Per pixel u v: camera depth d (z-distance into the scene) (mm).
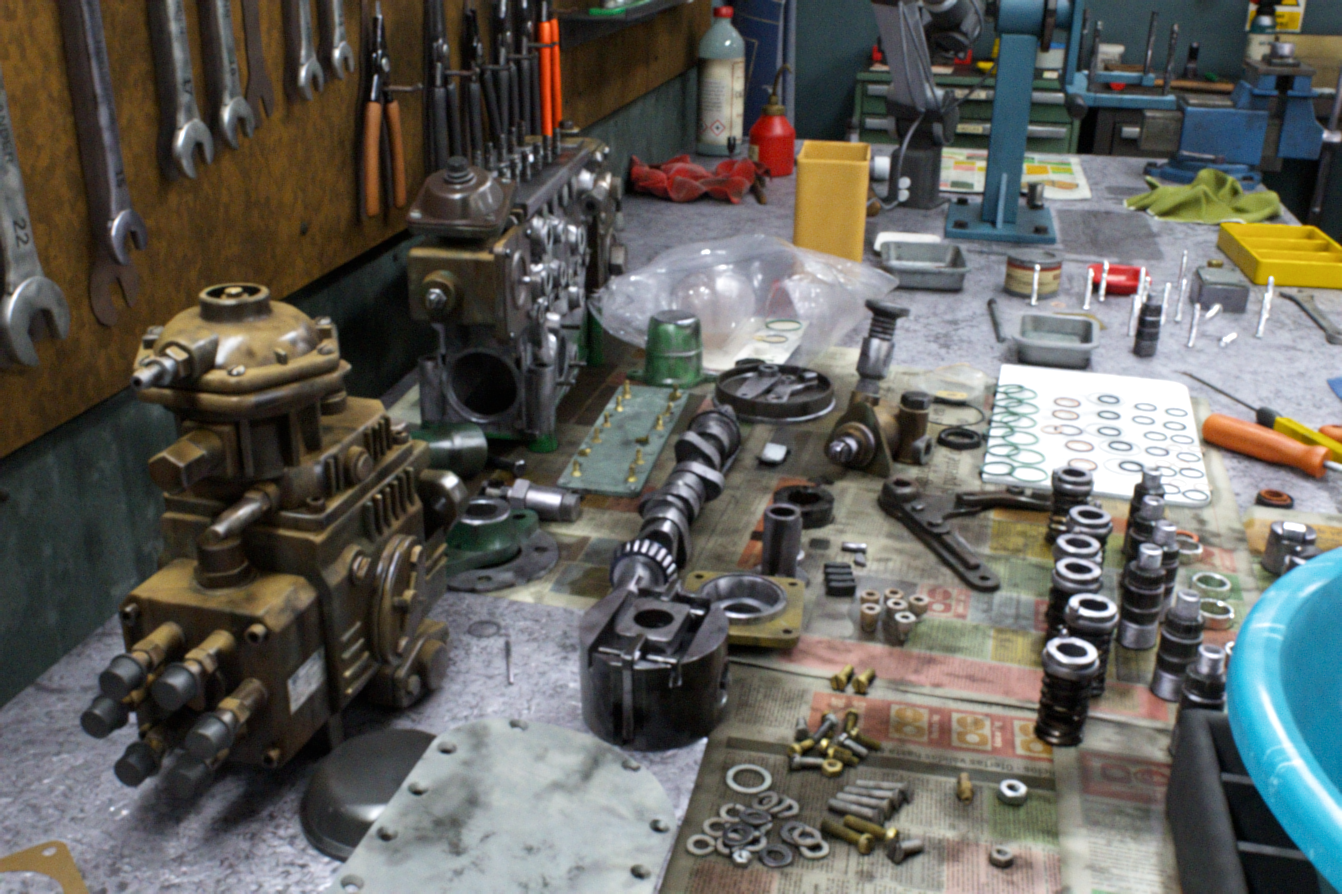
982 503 1023
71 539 811
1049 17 1776
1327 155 2247
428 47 1227
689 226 1903
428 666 767
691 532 984
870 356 1121
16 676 773
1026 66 1821
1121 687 801
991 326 1481
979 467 1108
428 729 751
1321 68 3377
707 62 2356
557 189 1145
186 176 840
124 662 623
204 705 658
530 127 1518
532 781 675
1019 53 1817
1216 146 2241
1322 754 527
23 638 776
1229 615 866
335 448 691
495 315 991
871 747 740
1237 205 1997
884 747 740
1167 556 856
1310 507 1049
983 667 819
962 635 853
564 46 1625
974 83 3426
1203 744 650
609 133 1961
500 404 1225
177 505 689
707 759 728
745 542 972
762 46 2852
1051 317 1426
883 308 1110
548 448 1121
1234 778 626
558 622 864
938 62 2218
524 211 1040
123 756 639
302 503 677
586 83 1752
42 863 642
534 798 664
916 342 1423
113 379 808
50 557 793
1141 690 798
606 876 628
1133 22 3717
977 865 651
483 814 646
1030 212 1972
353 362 1178
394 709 769
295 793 696
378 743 694
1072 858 657
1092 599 790
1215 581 918
